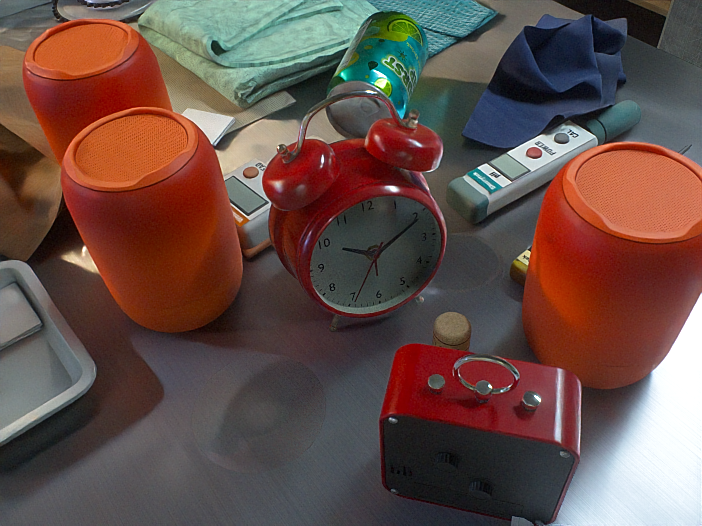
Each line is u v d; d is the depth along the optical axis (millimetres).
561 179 348
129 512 374
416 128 391
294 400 416
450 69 651
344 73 543
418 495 365
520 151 529
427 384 315
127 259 386
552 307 368
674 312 344
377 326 451
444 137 581
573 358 381
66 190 373
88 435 408
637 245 315
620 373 380
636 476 374
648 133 571
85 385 410
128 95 448
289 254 409
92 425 412
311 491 377
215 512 372
